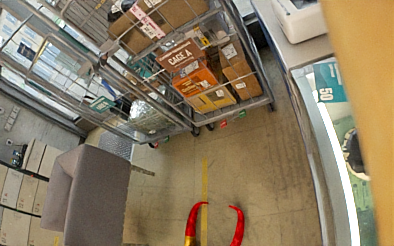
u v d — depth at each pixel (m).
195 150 1.515
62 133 2.666
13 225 1.311
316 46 0.297
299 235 0.825
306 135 0.504
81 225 0.945
